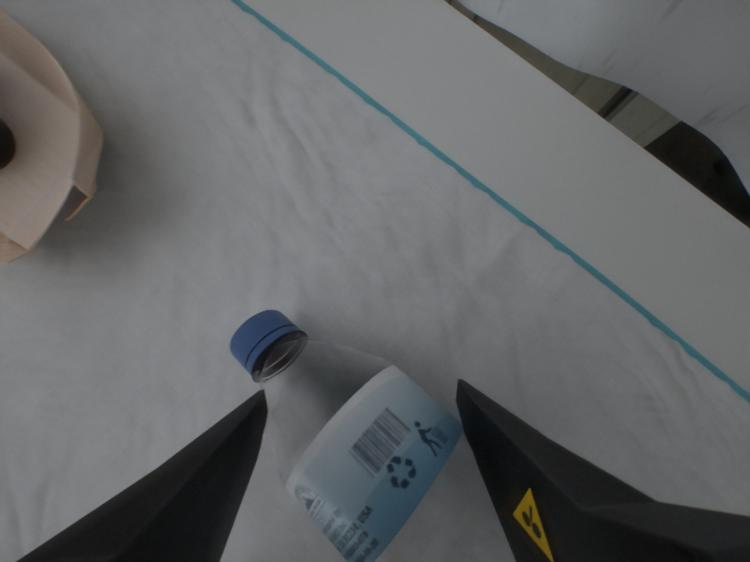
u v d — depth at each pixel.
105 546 0.051
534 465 0.069
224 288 0.158
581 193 0.167
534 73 0.176
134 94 0.171
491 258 0.162
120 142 0.167
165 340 0.155
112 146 0.167
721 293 0.162
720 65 0.144
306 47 0.176
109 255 0.159
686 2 0.132
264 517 0.146
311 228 0.162
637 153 0.171
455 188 0.166
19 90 0.169
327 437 0.093
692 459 0.151
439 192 0.166
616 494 0.060
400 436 0.094
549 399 0.154
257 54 0.174
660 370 0.156
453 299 0.159
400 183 0.166
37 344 0.154
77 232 0.161
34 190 0.162
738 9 0.127
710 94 0.156
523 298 0.160
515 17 0.170
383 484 0.087
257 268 0.160
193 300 0.158
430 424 0.100
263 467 0.149
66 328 0.155
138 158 0.166
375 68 0.175
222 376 0.153
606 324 0.159
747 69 0.140
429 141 0.170
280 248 0.161
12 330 0.154
